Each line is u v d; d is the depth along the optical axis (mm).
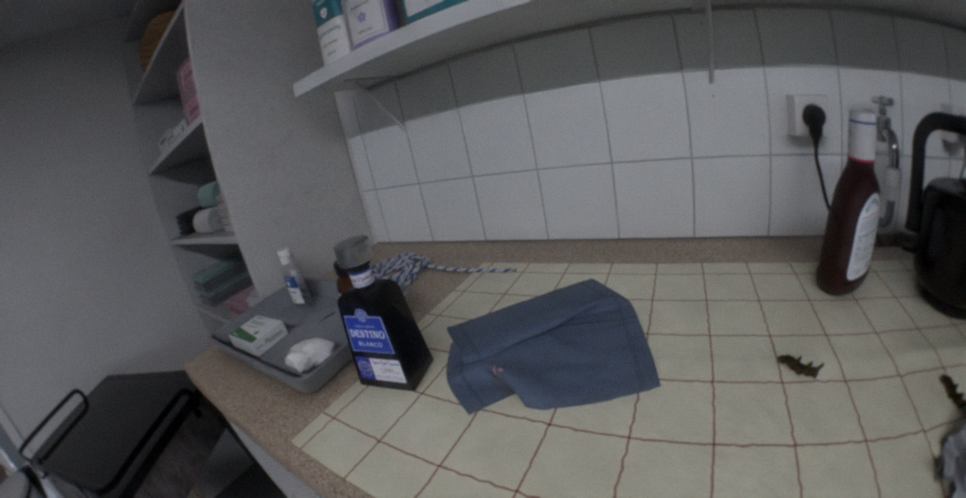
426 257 794
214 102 612
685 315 406
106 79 821
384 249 940
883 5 233
